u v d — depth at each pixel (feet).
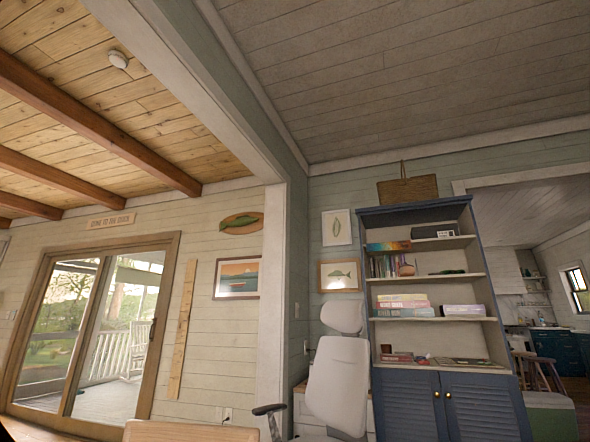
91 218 12.613
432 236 6.407
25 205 12.023
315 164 9.442
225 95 4.633
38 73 5.908
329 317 5.336
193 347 8.592
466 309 5.608
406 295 6.107
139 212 11.669
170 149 8.592
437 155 8.163
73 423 9.138
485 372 4.985
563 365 17.326
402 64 5.727
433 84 6.222
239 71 5.329
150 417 8.244
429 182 6.677
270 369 5.543
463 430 4.791
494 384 4.841
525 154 7.365
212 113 4.651
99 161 9.242
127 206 11.969
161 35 3.376
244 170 9.862
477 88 6.343
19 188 11.177
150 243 10.807
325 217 8.606
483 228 16.607
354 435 4.060
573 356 17.318
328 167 9.223
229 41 5.008
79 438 8.792
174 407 8.106
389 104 6.807
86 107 6.817
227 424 7.463
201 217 10.401
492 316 5.479
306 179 9.281
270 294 6.122
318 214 8.796
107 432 8.613
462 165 7.819
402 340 6.658
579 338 14.656
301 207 8.318
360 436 3.991
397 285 7.140
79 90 6.351
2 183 10.754
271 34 5.100
